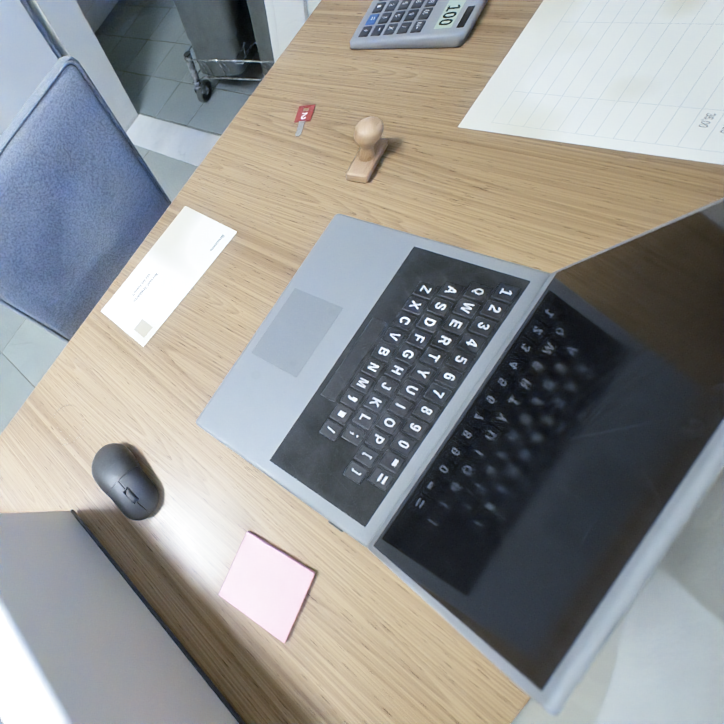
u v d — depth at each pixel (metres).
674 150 0.390
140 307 0.622
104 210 0.840
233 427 0.485
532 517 0.239
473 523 0.280
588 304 0.311
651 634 0.272
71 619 0.366
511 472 0.277
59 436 0.617
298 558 0.427
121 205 0.858
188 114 1.745
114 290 0.657
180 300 0.592
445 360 0.409
